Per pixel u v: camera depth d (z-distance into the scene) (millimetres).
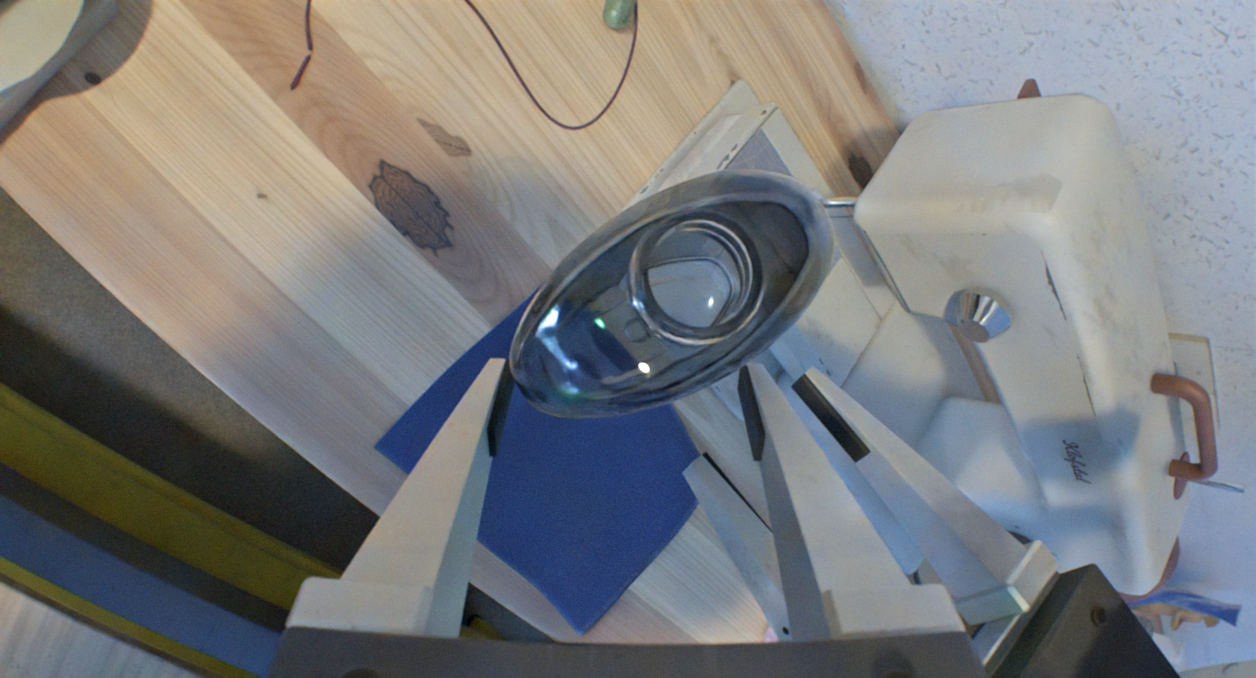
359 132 359
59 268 818
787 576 145
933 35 529
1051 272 269
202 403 957
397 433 392
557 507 457
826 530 135
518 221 419
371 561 121
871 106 582
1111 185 274
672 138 473
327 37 341
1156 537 388
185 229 316
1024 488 460
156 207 306
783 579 148
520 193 418
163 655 453
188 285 320
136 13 284
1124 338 300
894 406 523
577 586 472
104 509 770
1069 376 310
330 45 343
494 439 170
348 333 371
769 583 191
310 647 90
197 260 322
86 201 286
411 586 112
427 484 143
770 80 515
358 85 355
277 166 338
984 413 524
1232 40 364
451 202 395
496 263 415
